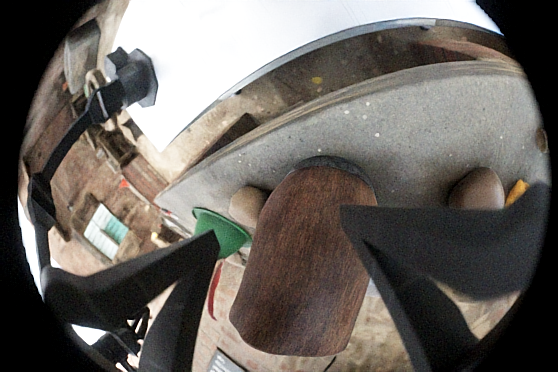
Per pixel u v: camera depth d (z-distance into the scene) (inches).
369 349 13.97
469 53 3.98
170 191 18.19
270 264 4.10
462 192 3.94
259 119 42.29
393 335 13.65
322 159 6.56
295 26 6.28
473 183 3.46
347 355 14.86
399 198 7.13
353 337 16.92
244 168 9.43
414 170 5.66
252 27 6.75
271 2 5.19
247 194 9.69
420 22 8.50
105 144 62.80
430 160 4.98
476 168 3.86
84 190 56.79
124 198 85.69
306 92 32.73
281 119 7.89
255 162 8.73
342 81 28.12
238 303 3.98
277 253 4.20
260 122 42.97
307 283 3.54
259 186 10.33
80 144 52.52
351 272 3.81
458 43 6.41
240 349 23.00
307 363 16.36
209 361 21.75
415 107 3.91
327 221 4.35
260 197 9.59
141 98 12.06
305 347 2.62
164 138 18.42
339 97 5.76
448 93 2.89
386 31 16.45
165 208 28.10
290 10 5.48
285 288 3.52
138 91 10.67
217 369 19.01
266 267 4.11
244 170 9.58
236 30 7.02
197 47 8.25
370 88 4.85
